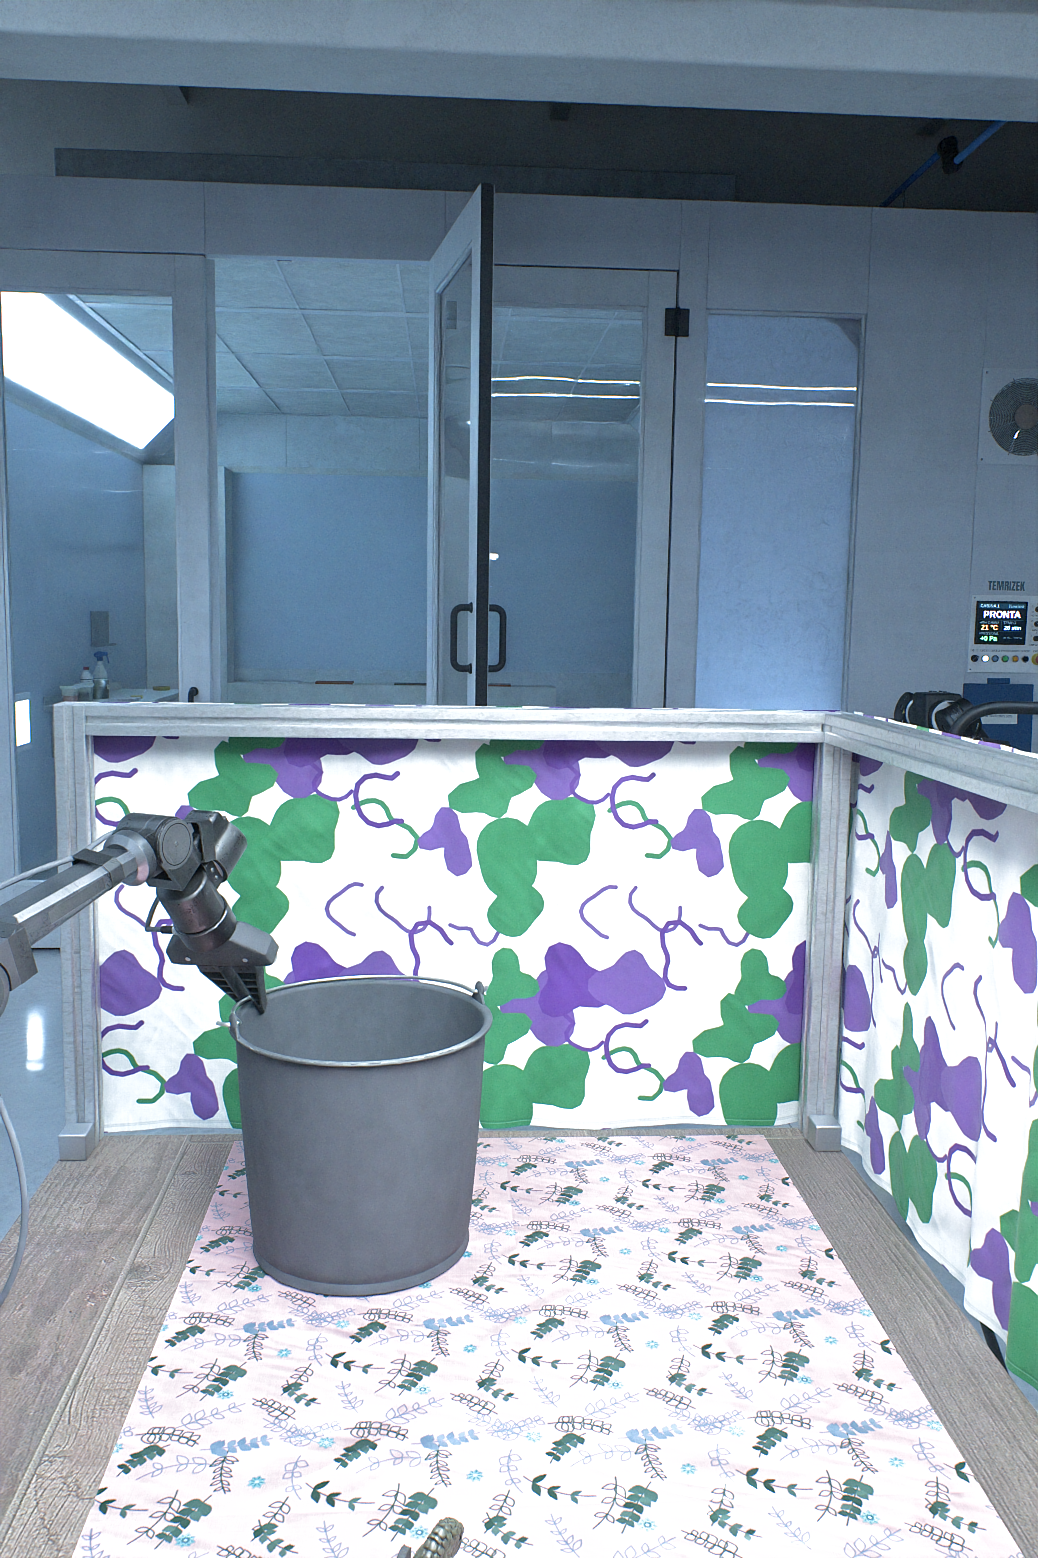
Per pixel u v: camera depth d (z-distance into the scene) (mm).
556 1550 964
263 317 6222
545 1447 1083
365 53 3472
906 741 1371
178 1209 1502
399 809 1685
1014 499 5234
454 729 1629
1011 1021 1232
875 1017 1610
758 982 1750
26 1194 987
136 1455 1064
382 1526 986
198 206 4892
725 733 1654
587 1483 1039
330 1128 1276
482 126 6921
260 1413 1122
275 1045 1483
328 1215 1296
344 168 5435
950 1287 2702
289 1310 1288
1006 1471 1063
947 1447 1091
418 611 9521
